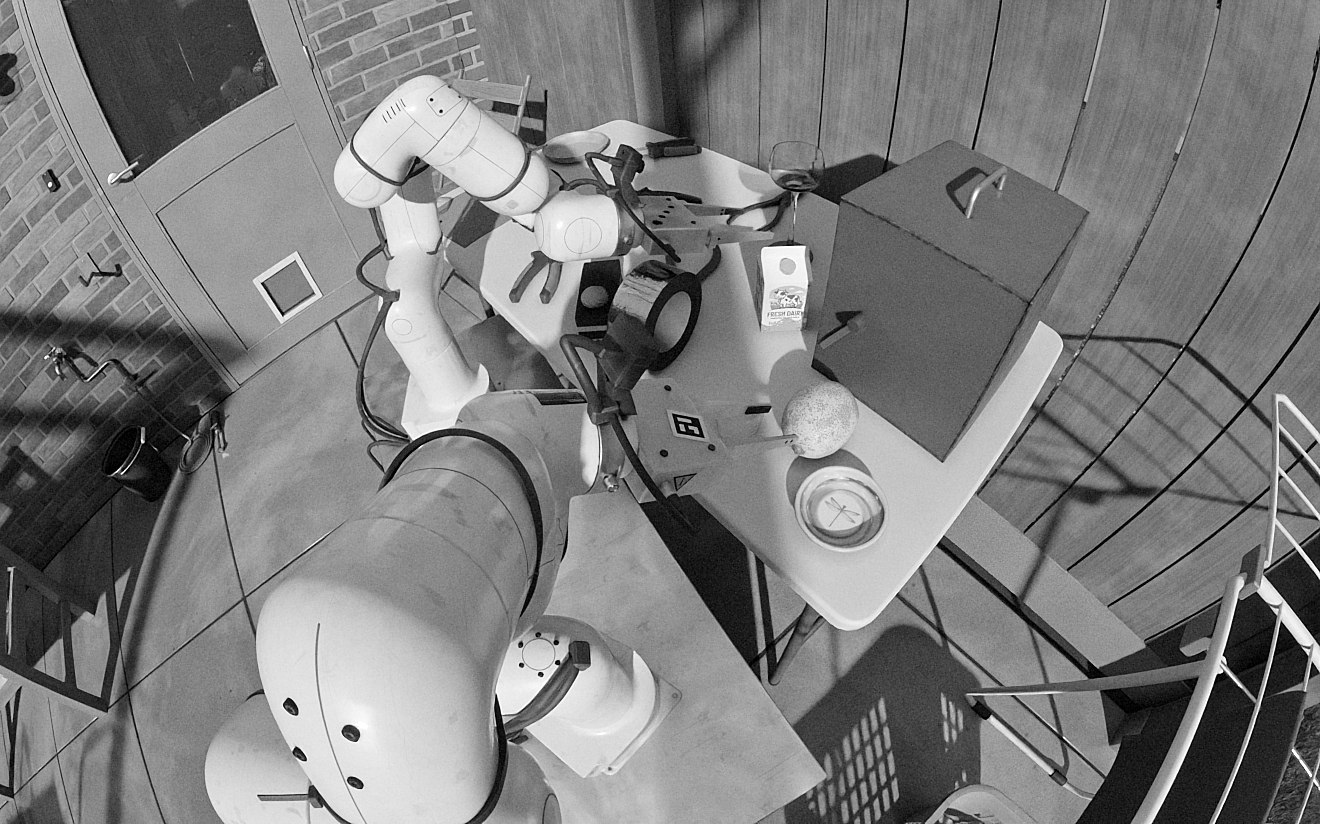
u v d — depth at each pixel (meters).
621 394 0.348
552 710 0.326
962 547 1.159
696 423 0.422
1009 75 0.512
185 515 1.416
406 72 1.552
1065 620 0.942
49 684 0.704
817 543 0.473
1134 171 0.440
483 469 0.218
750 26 0.796
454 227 0.926
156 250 1.253
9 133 0.555
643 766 0.497
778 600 1.154
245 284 1.606
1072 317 0.648
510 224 0.906
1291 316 0.304
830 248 0.783
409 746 0.109
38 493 1.163
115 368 1.315
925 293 0.433
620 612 0.616
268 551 1.318
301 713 0.103
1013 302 0.360
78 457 1.296
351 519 0.165
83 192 0.917
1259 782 0.120
